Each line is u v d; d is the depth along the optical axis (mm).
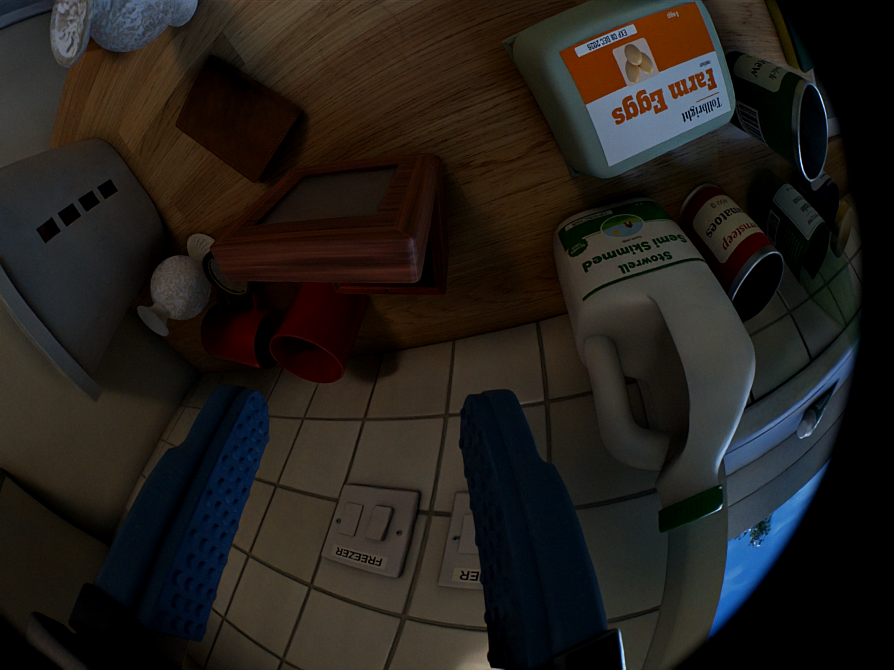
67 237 223
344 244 116
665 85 90
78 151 252
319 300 308
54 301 195
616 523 121
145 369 590
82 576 147
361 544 211
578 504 154
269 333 447
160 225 366
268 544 254
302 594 189
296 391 452
